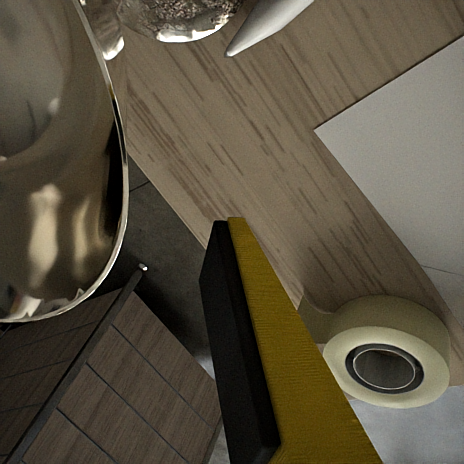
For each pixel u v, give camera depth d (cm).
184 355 177.7
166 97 21.3
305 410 5.7
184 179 23.6
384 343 23.0
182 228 160.5
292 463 5.2
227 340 6.7
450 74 17.2
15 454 125.8
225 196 23.4
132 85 21.5
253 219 23.7
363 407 184.5
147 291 184.4
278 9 16.7
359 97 18.7
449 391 165.7
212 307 7.5
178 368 173.9
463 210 20.0
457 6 16.0
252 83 19.7
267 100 20.0
